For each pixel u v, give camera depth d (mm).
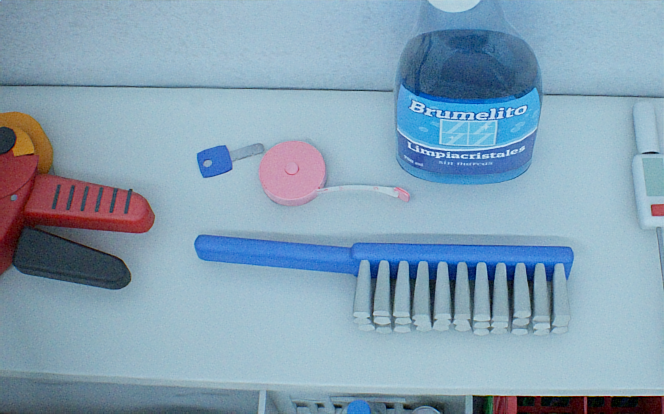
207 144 776
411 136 711
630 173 773
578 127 792
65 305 708
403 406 1652
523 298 681
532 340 707
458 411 1513
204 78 794
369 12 718
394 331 707
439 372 694
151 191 755
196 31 738
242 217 747
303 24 731
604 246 743
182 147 774
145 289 717
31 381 1591
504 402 1115
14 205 704
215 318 708
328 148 777
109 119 785
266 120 788
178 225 742
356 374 691
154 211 747
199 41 749
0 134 730
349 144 779
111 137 777
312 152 760
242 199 754
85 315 705
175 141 777
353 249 699
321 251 703
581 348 705
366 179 765
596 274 732
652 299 724
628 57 764
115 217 711
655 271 734
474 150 715
